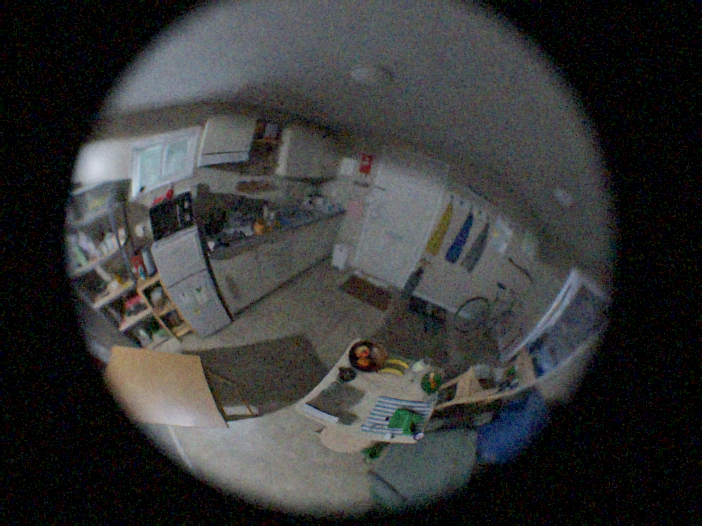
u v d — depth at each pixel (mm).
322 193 2634
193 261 669
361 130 1903
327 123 1802
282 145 1389
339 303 1907
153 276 313
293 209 2126
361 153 2073
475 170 1275
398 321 1754
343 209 2518
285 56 227
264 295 1646
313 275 2304
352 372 503
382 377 527
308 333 1399
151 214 256
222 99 485
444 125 796
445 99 421
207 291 825
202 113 420
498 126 261
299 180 2123
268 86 575
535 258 710
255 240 1178
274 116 1204
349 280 2370
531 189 397
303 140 1463
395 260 2310
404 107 808
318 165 1894
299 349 1191
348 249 2404
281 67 342
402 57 198
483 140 580
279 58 232
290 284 2009
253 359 897
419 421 176
